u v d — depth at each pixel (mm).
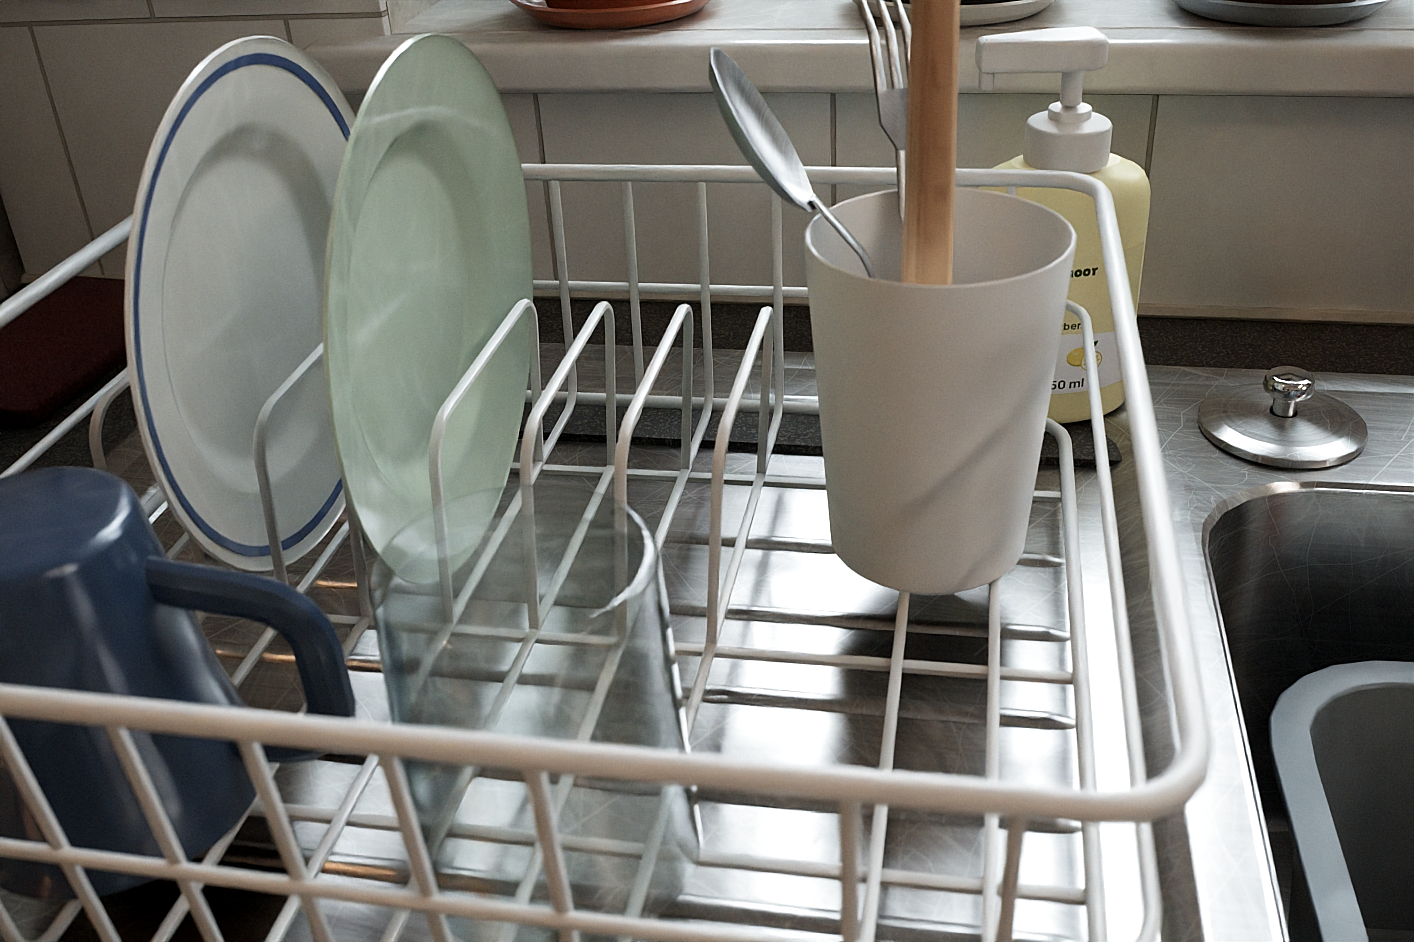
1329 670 507
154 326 393
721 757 246
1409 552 536
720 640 478
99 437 443
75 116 731
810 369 637
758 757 426
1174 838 382
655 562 480
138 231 377
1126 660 339
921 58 368
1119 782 408
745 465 579
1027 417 419
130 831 355
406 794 268
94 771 346
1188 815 387
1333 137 614
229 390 454
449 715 451
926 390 403
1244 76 587
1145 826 291
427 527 454
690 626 486
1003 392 407
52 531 336
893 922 365
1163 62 590
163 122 382
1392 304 649
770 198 682
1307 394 549
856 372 412
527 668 468
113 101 722
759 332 459
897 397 408
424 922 377
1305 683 501
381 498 416
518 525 544
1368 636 557
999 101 635
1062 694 444
